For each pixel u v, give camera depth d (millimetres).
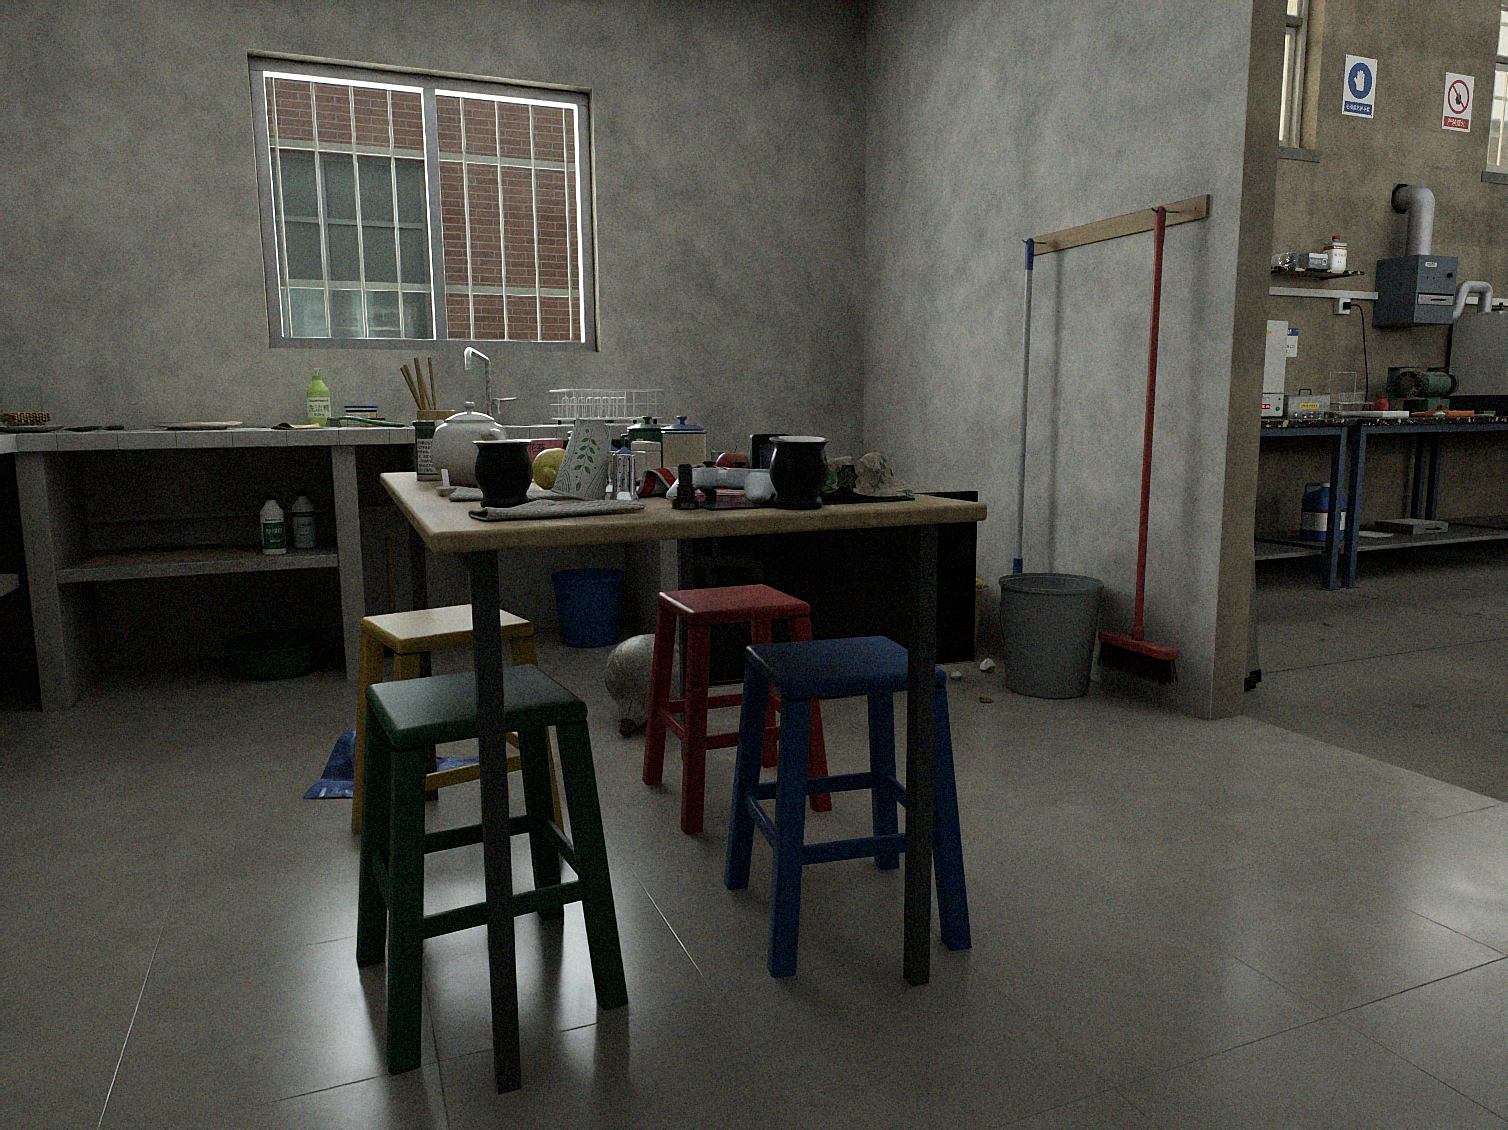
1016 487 3541
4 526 3315
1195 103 2723
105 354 3393
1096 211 3094
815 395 4415
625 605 4208
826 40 4222
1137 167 2929
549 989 1537
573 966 1600
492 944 1271
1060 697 3029
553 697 1470
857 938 1676
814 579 3083
